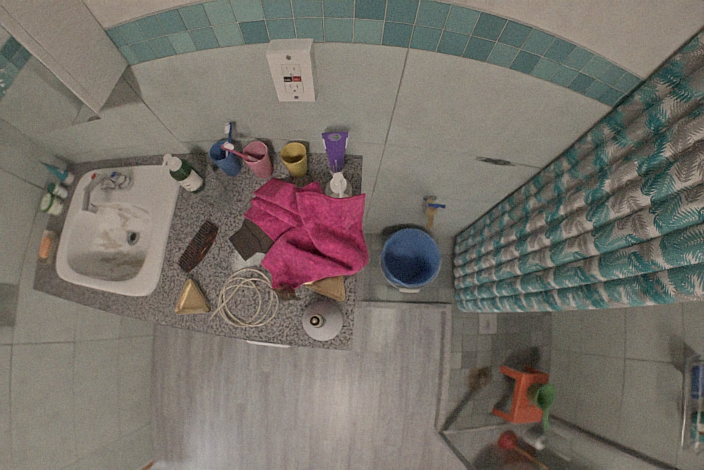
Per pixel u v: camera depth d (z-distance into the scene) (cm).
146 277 60.2
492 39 32.5
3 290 46.2
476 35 32.5
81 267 65.1
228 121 58.3
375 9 30.7
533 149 59.3
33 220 58.5
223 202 67.8
